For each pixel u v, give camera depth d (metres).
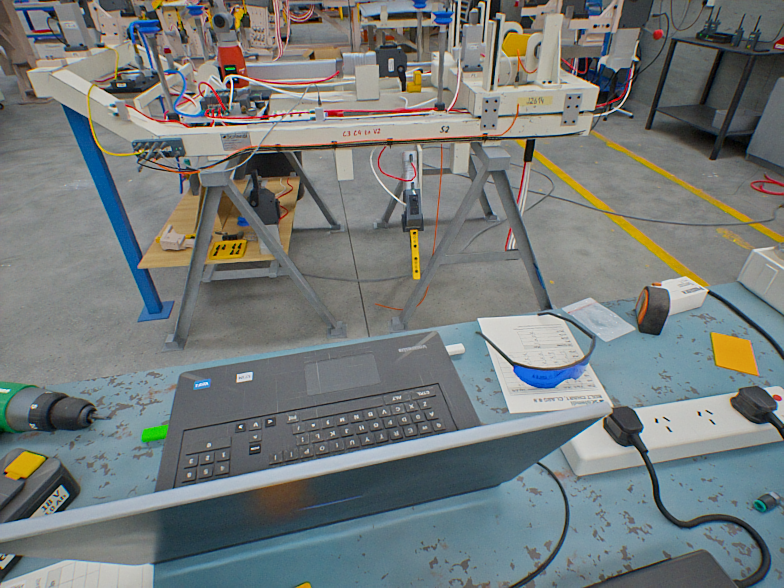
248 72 2.056
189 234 2.040
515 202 1.770
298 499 0.342
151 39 1.524
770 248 0.845
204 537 0.398
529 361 0.724
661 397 0.661
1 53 5.592
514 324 0.798
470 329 0.791
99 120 1.570
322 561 0.489
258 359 0.705
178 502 0.270
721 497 0.538
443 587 0.467
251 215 1.695
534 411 0.645
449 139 1.671
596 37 1.758
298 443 0.580
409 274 2.446
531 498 0.542
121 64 1.979
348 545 0.502
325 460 0.288
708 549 0.491
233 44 1.857
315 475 0.284
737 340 0.752
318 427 0.599
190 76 2.140
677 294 0.801
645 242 2.689
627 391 0.672
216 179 1.568
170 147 1.576
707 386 0.676
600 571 0.476
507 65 1.981
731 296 0.853
